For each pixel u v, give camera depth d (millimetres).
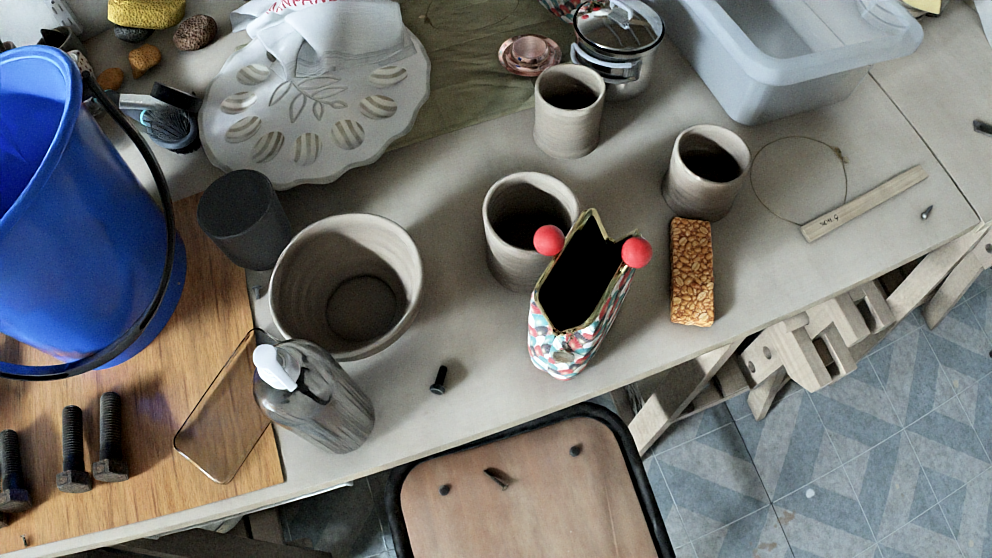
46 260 426
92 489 529
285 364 402
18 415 570
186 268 642
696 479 1283
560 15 766
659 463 1308
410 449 538
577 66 639
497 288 607
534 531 718
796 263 596
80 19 850
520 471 755
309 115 711
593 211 465
